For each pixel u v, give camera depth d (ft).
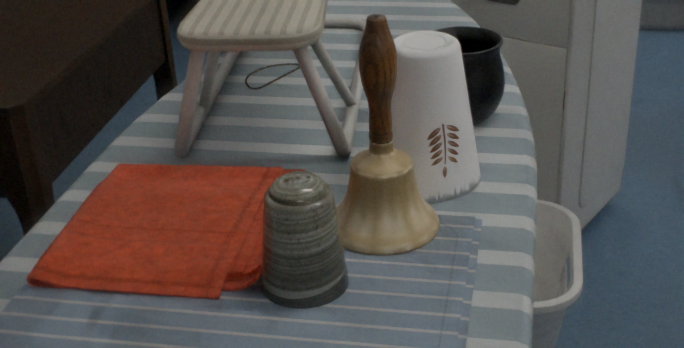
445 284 2.045
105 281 2.086
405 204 2.168
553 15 6.405
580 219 7.437
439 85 2.280
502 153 2.600
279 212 1.914
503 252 2.164
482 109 2.688
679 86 10.291
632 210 8.036
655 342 6.482
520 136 2.688
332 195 1.956
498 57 2.680
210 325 1.952
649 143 9.123
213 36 2.377
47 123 4.512
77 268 2.123
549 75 6.610
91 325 1.970
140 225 2.274
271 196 1.937
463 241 2.194
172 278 2.079
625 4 6.999
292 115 2.883
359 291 2.036
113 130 9.921
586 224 7.624
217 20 2.457
